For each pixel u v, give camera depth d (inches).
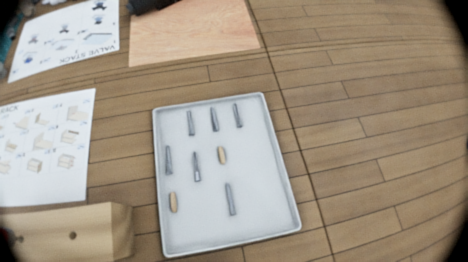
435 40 19.62
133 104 15.66
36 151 14.02
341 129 15.20
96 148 14.27
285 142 14.73
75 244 9.46
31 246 9.23
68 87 16.20
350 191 13.48
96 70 16.87
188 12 19.60
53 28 18.95
